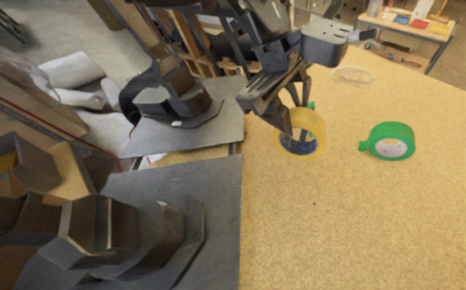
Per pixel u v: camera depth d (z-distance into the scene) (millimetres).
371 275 350
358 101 692
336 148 547
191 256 339
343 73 809
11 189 789
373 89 742
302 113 285
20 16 3785
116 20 3259
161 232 305
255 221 412
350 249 378
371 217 419
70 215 221
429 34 1215
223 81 726
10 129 1350
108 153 1545
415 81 783
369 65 867
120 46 2924
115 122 1825
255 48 202
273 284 340
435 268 358
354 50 968
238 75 755
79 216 230
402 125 446
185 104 535
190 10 1013
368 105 677
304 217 418
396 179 482
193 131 552
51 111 1478
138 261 276
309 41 157
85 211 240
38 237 193
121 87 2208
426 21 1294
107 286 310
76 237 214
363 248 379
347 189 463
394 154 496
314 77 796
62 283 279
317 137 291
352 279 346
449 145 558
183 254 341
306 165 508
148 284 312
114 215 273
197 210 393
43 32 3260
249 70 1241
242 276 348
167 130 554
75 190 1169
